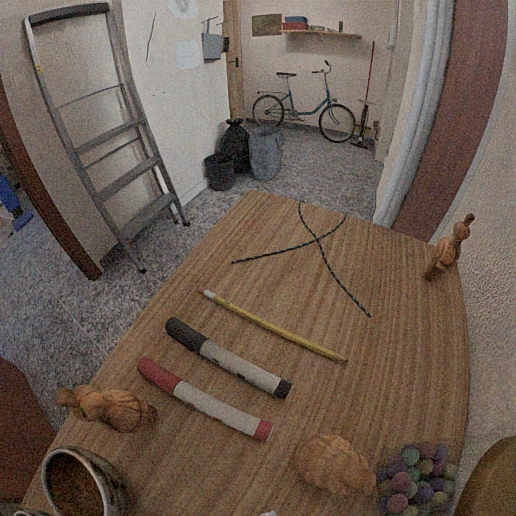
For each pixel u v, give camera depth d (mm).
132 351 187
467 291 225
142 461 114
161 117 1014
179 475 111
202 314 219
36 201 609
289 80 2378
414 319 202
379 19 1278
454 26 310
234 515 88
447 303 210
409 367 167
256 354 190
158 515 79
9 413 300
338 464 63
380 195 1268
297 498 98
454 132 649
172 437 134
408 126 799
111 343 806
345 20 1467
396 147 997
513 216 146
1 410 271
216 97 1459
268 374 165
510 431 58
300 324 210
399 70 1307
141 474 105
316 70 2131
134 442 125
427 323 197
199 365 182
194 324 211
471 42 311
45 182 624
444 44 417
